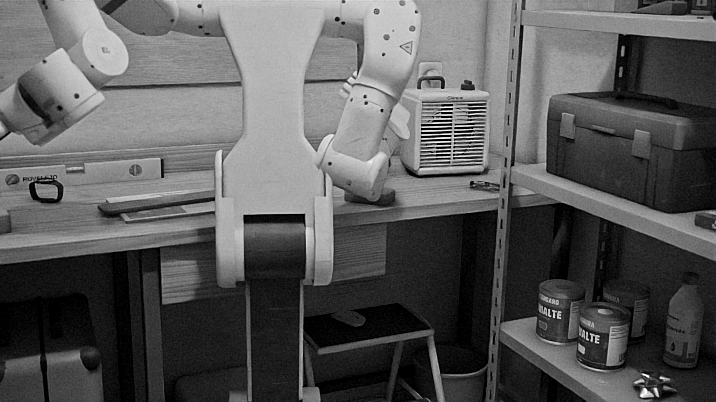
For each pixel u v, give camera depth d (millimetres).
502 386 2572
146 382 1828
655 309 2007
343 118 1509
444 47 2528
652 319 2020
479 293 2752
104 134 2173
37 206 1882
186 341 2413
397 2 1484
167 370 2411
